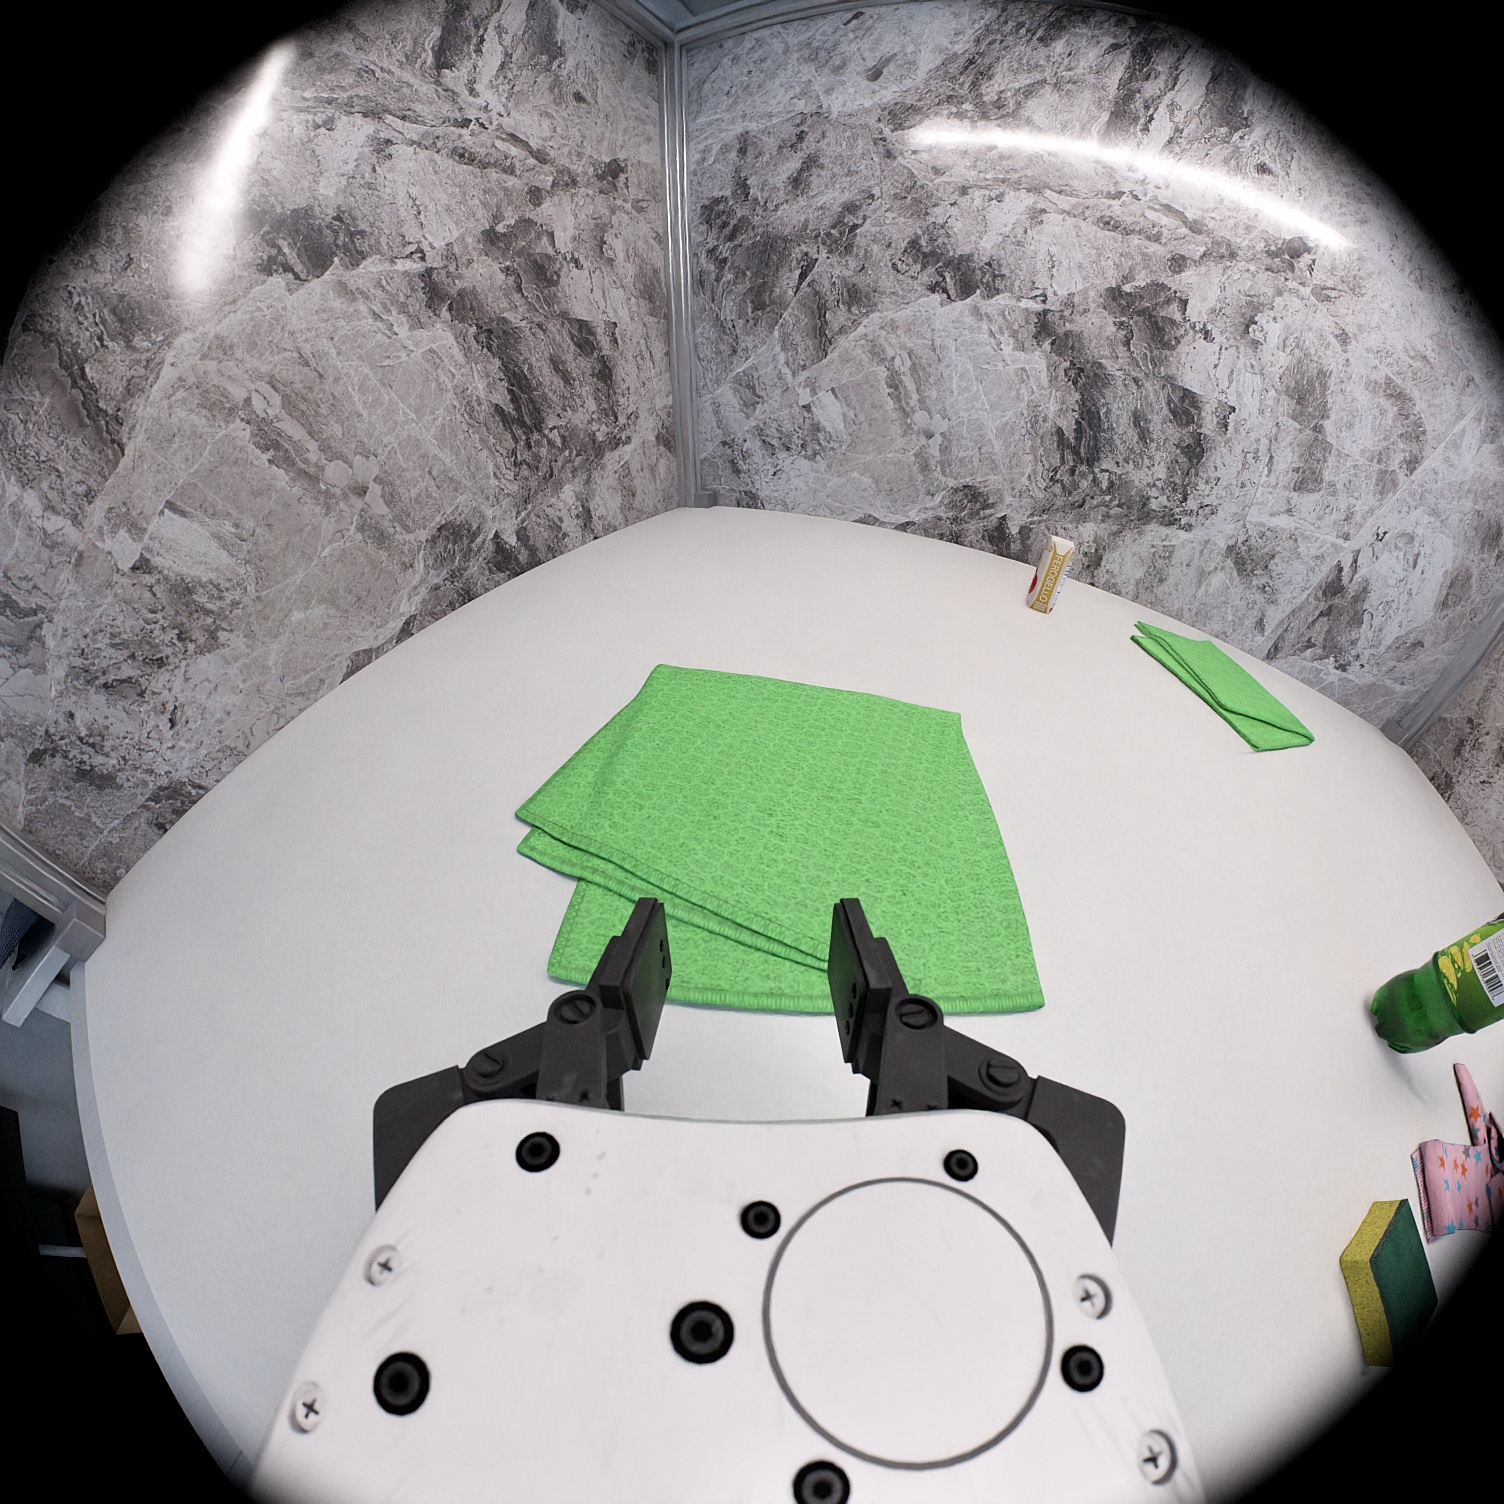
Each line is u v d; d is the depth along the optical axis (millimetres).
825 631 420
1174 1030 146
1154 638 463
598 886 212
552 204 279
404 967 179
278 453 224
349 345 223
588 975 179
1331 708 404
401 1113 53
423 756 294
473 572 509
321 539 305
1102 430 446
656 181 354
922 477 655
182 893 184
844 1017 96
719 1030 170
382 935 190
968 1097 64
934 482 651
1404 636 270
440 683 370
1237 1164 90
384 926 194
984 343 443
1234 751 303
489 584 542
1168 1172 100
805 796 250
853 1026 87
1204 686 375
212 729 258
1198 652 436
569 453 560
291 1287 59
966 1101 64
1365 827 218
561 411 505
